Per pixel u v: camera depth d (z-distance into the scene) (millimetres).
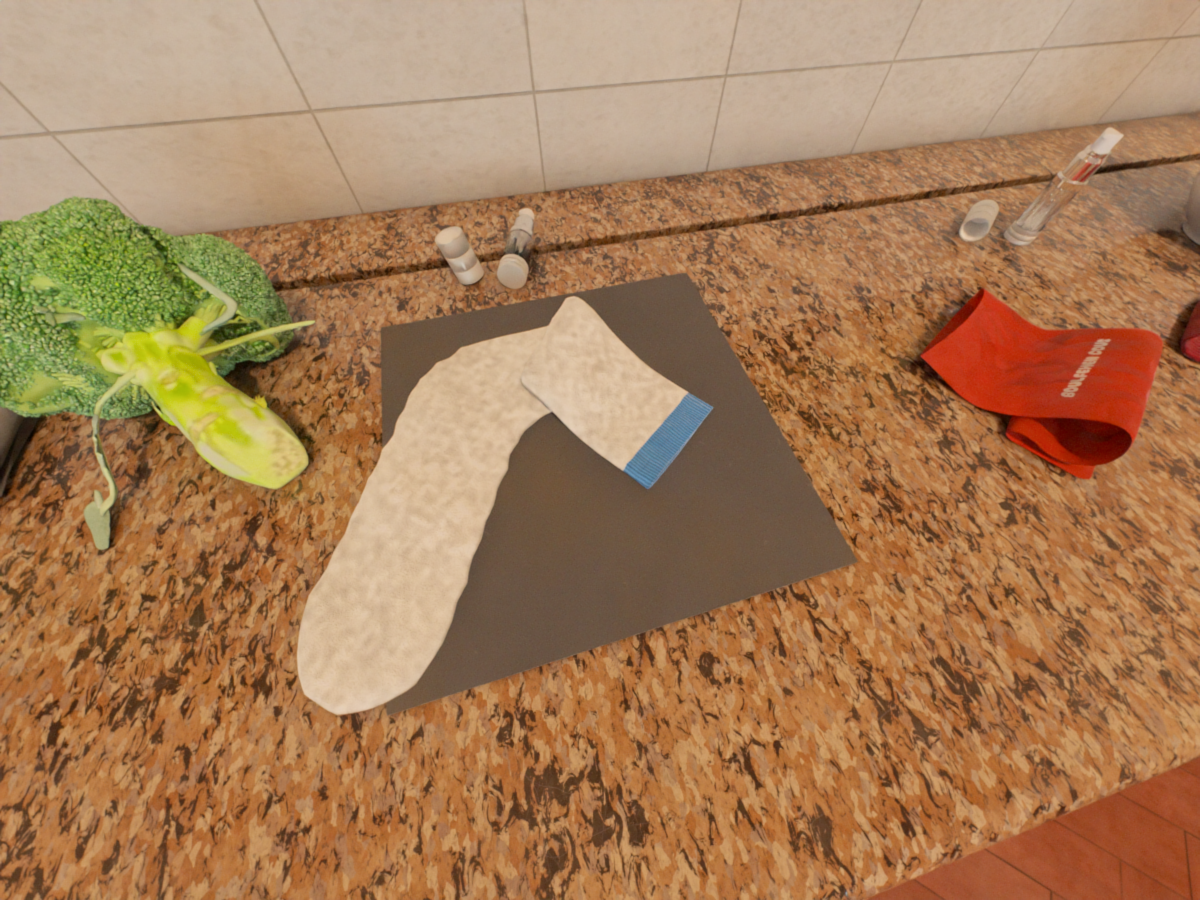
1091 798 208
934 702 223
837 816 198
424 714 216
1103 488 291
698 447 298
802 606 247
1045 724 219
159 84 332
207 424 246
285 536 262
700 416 303
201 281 259
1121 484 293
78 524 264
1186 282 411
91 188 374
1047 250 433
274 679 222
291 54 336
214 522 266
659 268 406
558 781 203
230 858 187
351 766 204
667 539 262
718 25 391
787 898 184
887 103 493
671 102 434
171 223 411
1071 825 889
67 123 337
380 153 407
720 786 203
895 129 523
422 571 241
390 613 230
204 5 305
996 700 224
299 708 216
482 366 323
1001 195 487
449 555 246
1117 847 873
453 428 293
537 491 278
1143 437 314
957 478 293
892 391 332
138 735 209
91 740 208
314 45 335
